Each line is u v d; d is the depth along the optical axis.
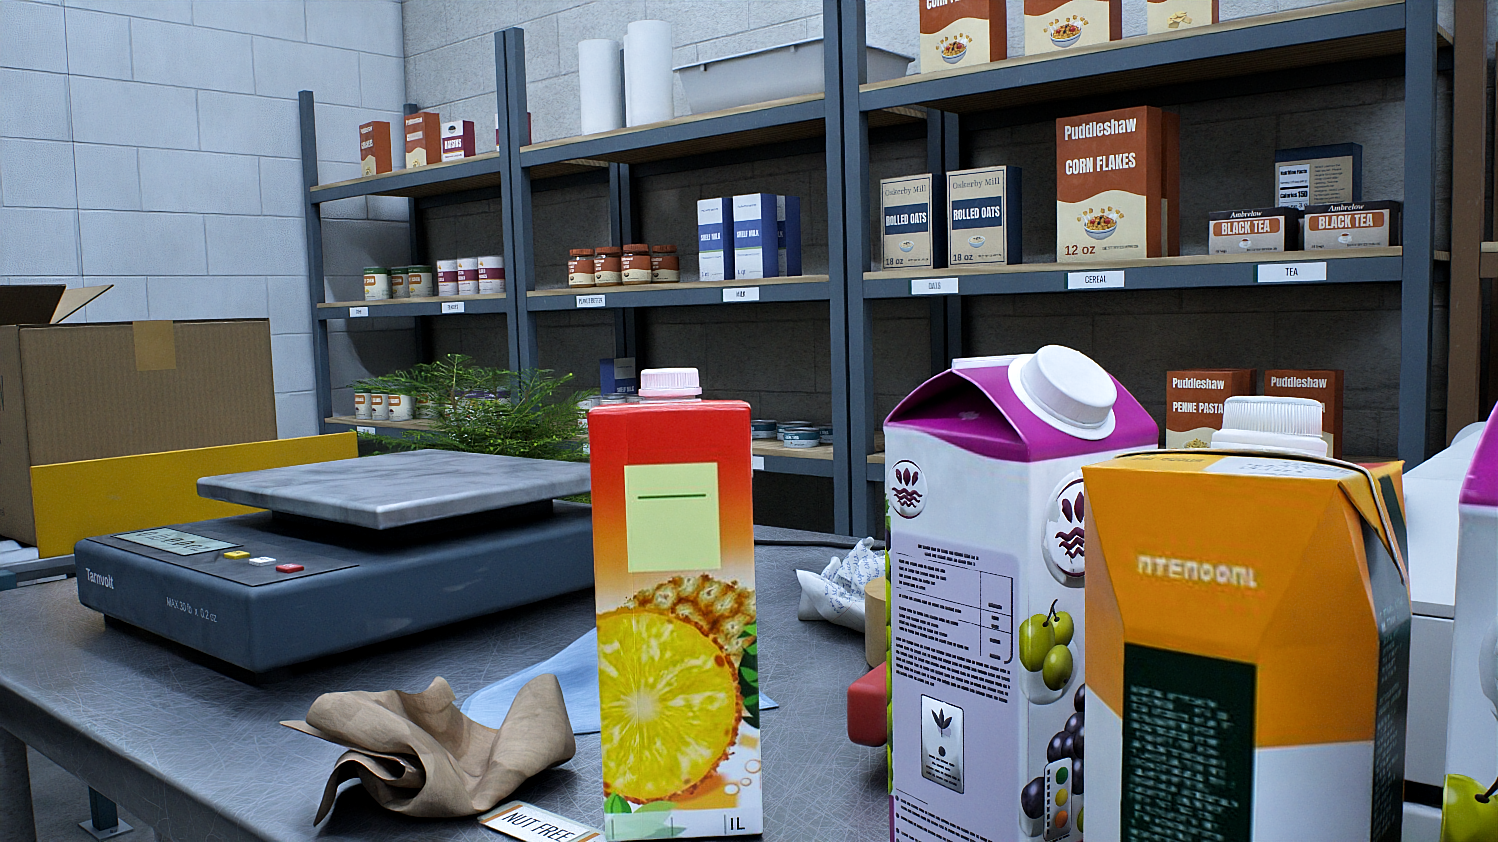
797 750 0.642
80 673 0.819
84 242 3.529
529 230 3.284
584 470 1.004
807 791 0.586
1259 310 2.445
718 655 0.526
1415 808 0.401
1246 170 2.433
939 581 0.420
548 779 0.611
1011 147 2.780
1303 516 0.279
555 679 0.622
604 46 3.184
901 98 2.429
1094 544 0.321
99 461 1.297
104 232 3.572
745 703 0.529
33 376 1.298
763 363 3.350
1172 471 0.302
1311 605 0.282
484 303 3.415
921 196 2.459
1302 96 2.346
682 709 0.527
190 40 3.742
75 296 2.260
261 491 0.951
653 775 0.529
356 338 4.257
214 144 3.821
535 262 3.963
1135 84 2.473
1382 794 0.297
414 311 3.652
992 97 2.593
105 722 0.714
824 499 3.255
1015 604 0.391
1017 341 2.822
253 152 3.925
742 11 3.273
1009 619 0.394
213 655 0.803
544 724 0.603
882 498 3.126
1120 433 0.411
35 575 1.307
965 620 0.410
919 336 3.001
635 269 3.056
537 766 0.591
